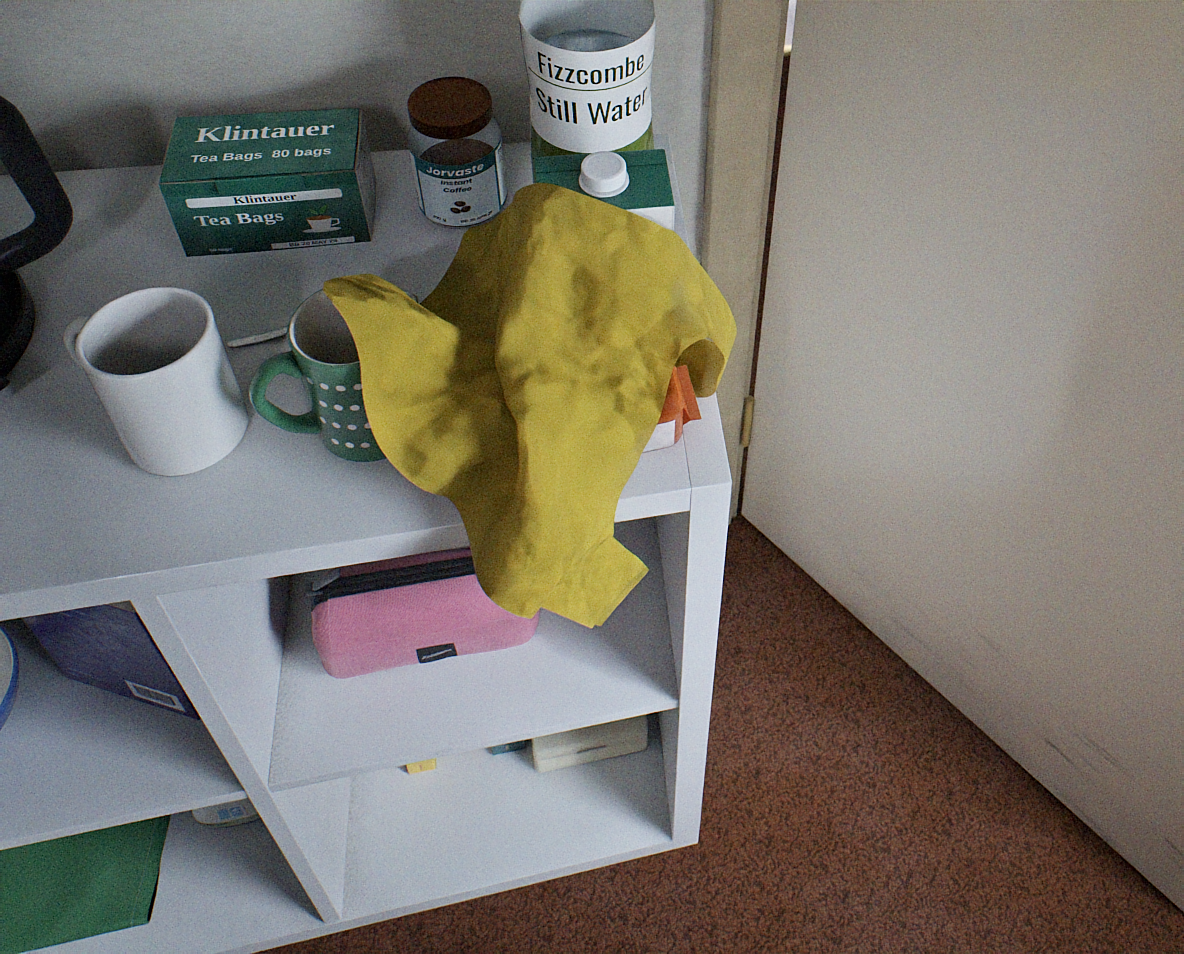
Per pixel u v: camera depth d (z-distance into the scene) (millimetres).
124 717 1007
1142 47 851
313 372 746
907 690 1532
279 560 767
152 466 776
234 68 970
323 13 958
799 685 1515
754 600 1590
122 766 980
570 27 962
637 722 1364
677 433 849
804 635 1565
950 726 1506
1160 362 987
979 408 1184
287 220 924
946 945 1325
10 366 823
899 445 1314
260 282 916
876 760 1461
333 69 997
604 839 1323
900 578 1455
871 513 1427
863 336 1260
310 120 940
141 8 913
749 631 1557
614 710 1074
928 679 1532
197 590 842
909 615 1484
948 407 1219
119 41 927
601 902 1303
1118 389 1037
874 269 1191
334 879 1211
